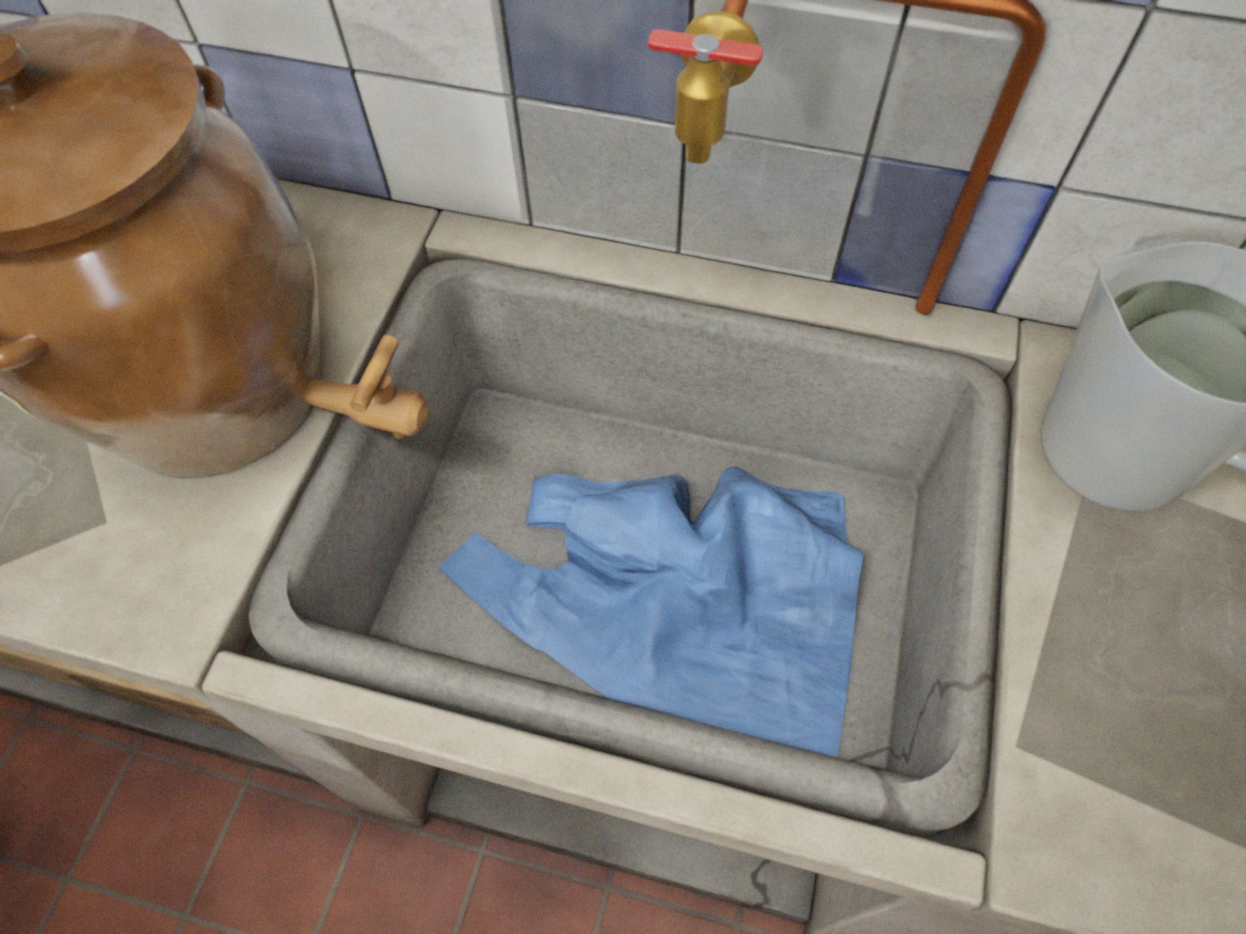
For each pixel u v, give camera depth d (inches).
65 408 24.72
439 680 26.90
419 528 37.81
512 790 54.83
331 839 55.76
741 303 34.13
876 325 33.53
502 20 28.71
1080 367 27.58
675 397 37.90
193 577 28.71
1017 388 32.21
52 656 28.59
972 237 31.00
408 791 50.63
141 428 25.65
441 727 26.23
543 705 26.49
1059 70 25.35
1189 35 23.68
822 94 27.87
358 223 36.46
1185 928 23.41
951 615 28.31
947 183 29.44
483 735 26.11
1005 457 30.87
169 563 28.96
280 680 26.99
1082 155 27.36
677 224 34.08
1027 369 32.44
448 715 26.41
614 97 29.95
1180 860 24.23
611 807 25.40
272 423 29.33
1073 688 26.60
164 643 27.61
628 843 53.25
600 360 37.07
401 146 34.30
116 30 23.49
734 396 36.76
